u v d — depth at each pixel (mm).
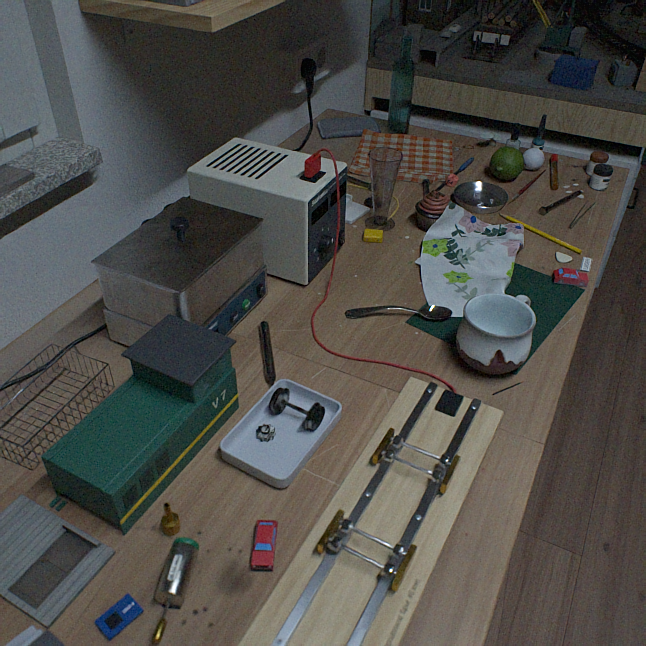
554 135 1610
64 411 766
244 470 693
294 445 724
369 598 577
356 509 640
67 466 622
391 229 1095
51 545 625
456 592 595
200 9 748
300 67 1268
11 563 608
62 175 822
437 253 1021
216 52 1081
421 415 748
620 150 1544
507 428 751
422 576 594
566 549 1513
